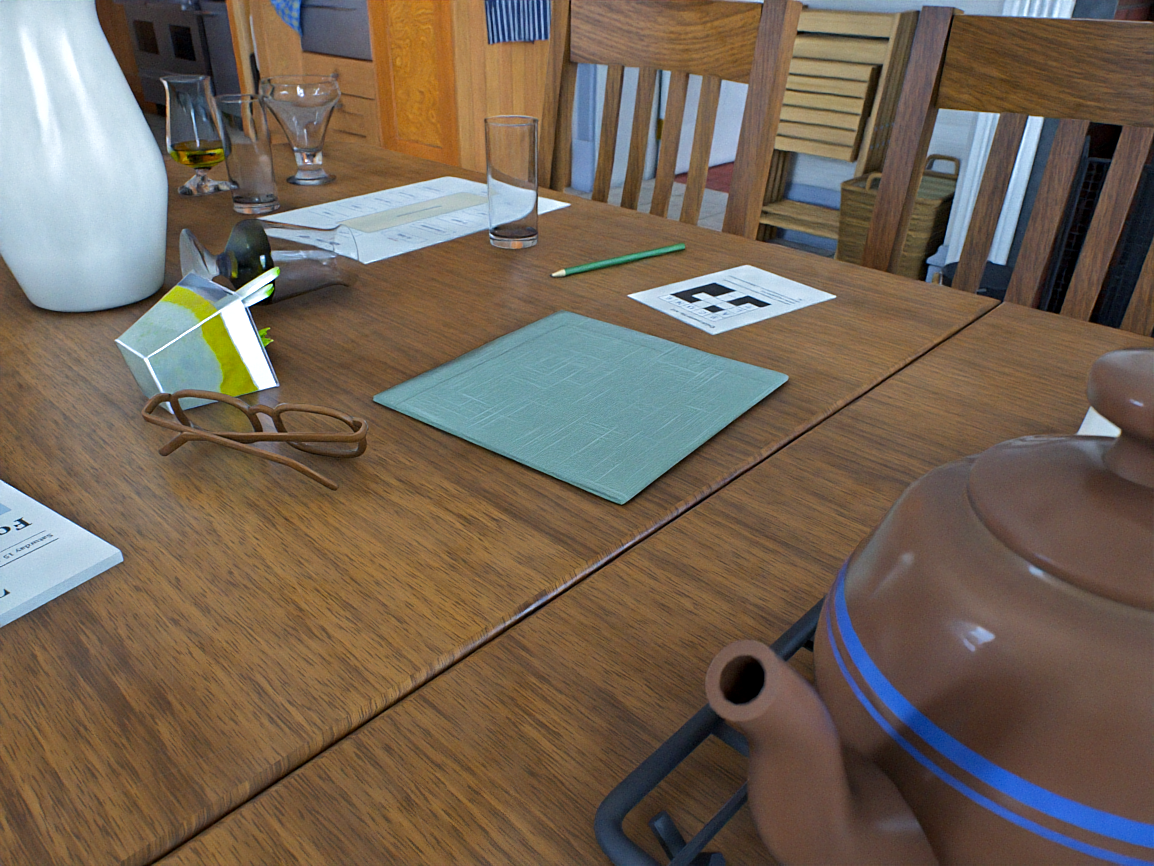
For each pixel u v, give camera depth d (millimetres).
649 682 356
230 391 572
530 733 332
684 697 349
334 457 510
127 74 5940
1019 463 232
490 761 320
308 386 592
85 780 311
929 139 1002
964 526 229
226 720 336
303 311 713
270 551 430
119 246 684
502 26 3651
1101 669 192
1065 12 2274
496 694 349
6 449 514
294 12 4119
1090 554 202
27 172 629
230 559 424
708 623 387
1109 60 879
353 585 408
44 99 621
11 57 609
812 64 3044
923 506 243
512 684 354
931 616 218
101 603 395
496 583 410
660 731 334
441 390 577
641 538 448
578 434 529
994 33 921
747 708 176
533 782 313
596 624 386
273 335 669
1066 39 893
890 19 2869
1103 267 920
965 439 537
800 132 3125
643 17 1250
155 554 427
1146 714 188
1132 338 682
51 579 400
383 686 352
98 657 365
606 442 521
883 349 658
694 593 405
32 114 620
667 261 838
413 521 454
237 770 316
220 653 368
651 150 4377
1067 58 899
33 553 417
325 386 592
